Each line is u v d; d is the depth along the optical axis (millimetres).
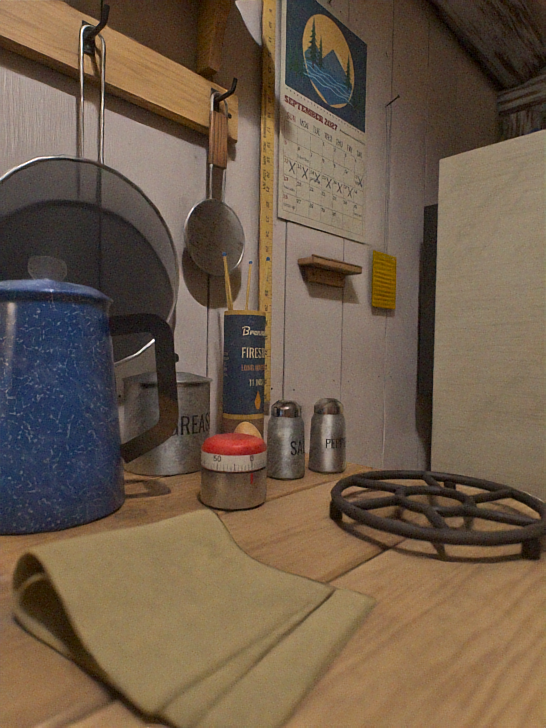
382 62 1072
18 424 358
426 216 1118
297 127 866
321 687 199
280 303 856
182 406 534
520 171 945
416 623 248
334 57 936
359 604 261
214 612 242
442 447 1063
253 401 655
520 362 948
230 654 208
